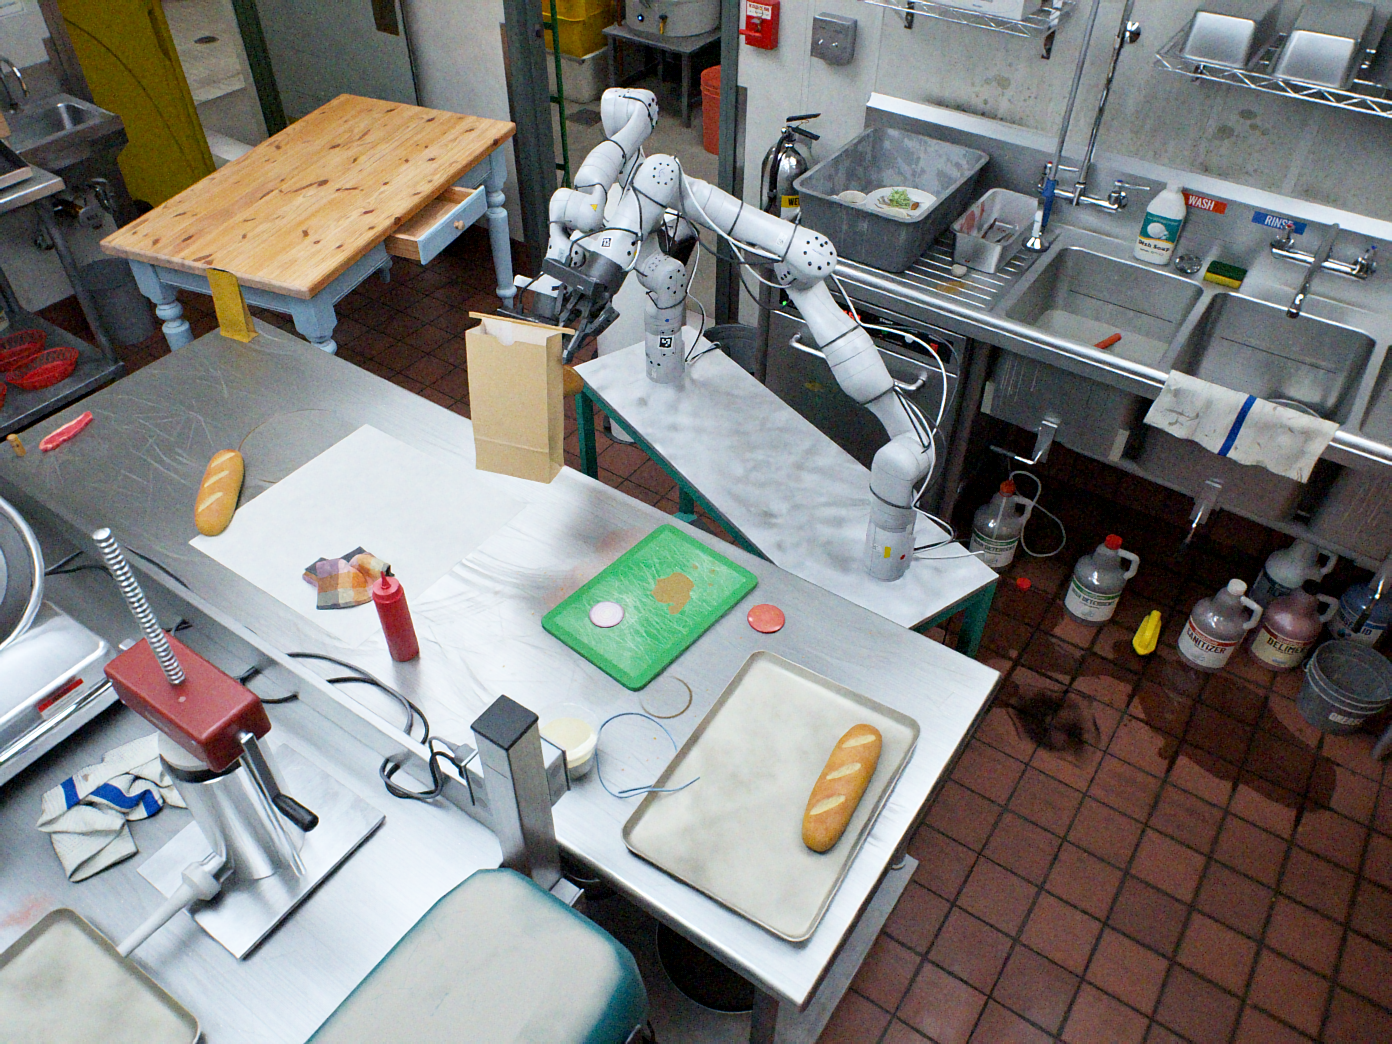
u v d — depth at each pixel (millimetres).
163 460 2297
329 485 2242
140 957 1497
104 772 1657
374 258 3428
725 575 2041
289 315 4384
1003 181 3137
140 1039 1413
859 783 1663
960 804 2718
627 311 3778
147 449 2324
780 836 1644
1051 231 3096
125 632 1938
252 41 4853
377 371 4097
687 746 1748
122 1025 1426
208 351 2604
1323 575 3306
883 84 3223
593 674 1877
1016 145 3053
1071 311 3131
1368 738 2881
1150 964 2417
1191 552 3406
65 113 3831
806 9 3227
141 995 1456
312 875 1574
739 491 2375
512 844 1503
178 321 3514
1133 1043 2289
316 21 4323
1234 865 2600
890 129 3187
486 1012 1056
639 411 2588
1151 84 2796
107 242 3261
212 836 1490
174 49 4618
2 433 3481
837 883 1564
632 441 3780
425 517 2172
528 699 1835
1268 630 2989
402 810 1673
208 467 2210
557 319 2031
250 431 2374
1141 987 2378
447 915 1137
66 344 3823
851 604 2007
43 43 3778
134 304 4131
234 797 1433
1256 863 2605
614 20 6333
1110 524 3499
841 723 1802
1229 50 2369
